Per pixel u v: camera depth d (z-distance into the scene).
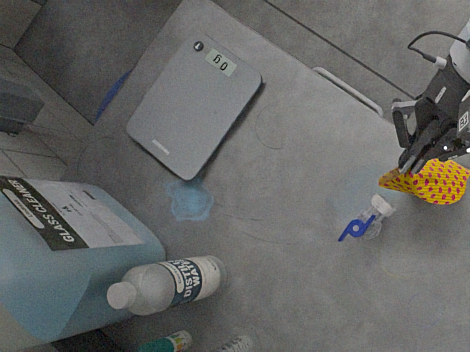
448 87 0.469
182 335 0.653
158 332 0.671
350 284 0.682
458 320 0.675
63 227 0.518
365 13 1.659
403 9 1.660
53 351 0.611
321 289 0.681
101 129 0.712
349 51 1.641
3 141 1.021
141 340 0.669
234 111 0.696
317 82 0.720
